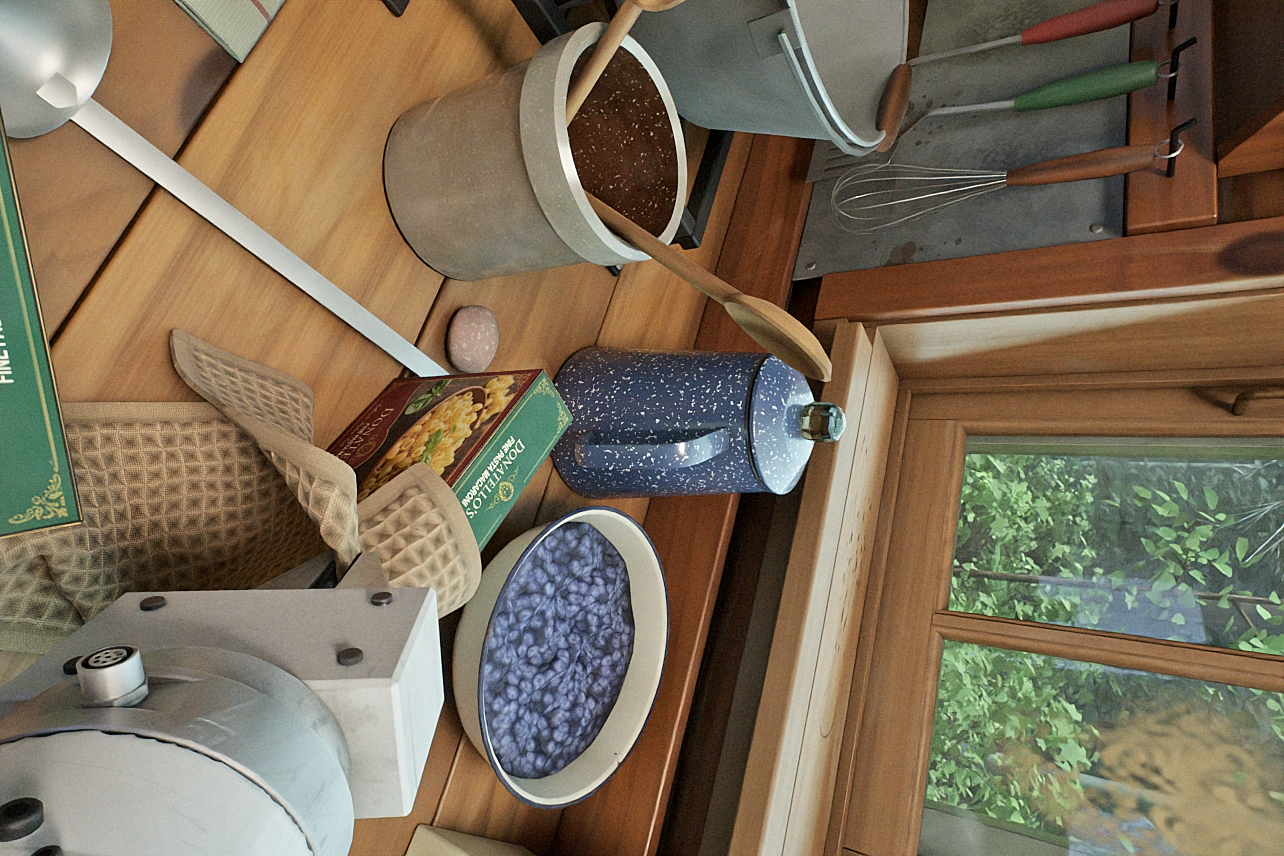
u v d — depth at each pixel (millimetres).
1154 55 636
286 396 371
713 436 473
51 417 201
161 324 336
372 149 429
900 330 677
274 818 130
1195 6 638
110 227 318
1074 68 690
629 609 588
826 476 586
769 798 496
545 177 361
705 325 765
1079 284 581
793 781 529
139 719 128
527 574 480
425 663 201
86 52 300
